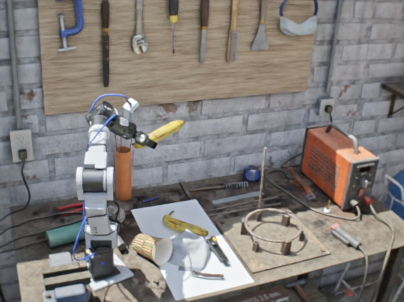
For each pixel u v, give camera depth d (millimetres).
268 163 2241
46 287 1303
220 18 1839
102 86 1787
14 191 1860
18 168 1824
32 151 1778
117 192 1935
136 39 1739
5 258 1963
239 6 1845
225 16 1842
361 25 2105
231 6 1833
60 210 1851
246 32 1901
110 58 1754
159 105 1925
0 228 1904
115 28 1714
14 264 1997
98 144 1346
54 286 1311
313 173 2099
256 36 1906
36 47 1662
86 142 1880
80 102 1783
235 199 1978
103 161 1297
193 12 1791
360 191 1912
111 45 1735
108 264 1522
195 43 1846
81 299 1314
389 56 2235
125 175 1895
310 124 2240
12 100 1713
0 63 1645
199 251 1646
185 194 1996
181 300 1474
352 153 1918
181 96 1919
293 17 1946
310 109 2200
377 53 2202
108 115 1449
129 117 1539
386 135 2447
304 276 2520
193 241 1650
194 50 1857
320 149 2032
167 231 1776
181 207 1917
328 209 1929
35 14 1613
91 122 1419
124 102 1845
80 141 1870
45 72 1690
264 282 1563
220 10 1825
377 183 2576
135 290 1501
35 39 1650
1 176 1812
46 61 1675
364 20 2105
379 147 2463
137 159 1991
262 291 2428
